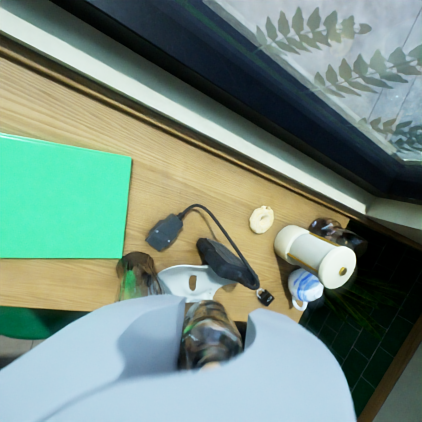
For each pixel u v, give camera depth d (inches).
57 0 9.25
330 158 15.81
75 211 13.04
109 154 12.84
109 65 11.00
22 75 10.77
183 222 16.32
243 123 14.57
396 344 44.65
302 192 19.35
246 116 13.98
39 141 11.45
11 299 13.50
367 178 17.91
